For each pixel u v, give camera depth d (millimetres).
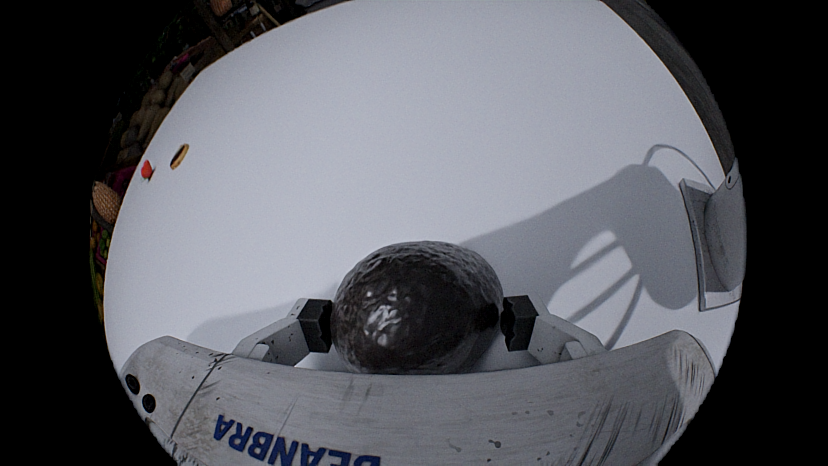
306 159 238
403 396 52
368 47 311
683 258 131
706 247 118
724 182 93
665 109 181
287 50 392
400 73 264
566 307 144
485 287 104
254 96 336
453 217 183
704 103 1004
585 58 228
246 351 71
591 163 176
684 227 138
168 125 478
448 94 234
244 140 286
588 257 152
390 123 232
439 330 84
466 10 318
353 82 276
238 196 244
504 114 211
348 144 233
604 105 196
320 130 251
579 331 76
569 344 71
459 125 215
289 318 92
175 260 238
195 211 259
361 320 83
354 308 86
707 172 144
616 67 216
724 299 95
